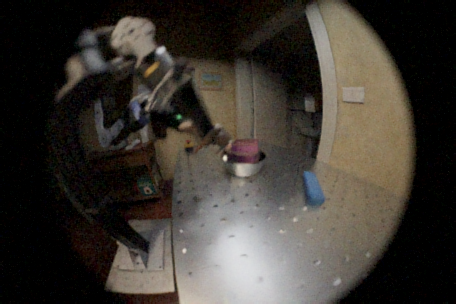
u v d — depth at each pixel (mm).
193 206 231
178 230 152
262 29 499
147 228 291
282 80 1391
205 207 231
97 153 502
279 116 1555
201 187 315
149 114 148
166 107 192
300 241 106
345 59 145
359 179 181
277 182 317
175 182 332
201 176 381
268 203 232
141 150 683
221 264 92
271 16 321
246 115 1266
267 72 1188
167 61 81
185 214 201
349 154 268
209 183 337
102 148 608
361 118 181
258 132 1381
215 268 88
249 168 342
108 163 502
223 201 255
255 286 51
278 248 108
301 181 295
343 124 282
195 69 969
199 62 952
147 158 737
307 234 114
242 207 230
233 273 76
